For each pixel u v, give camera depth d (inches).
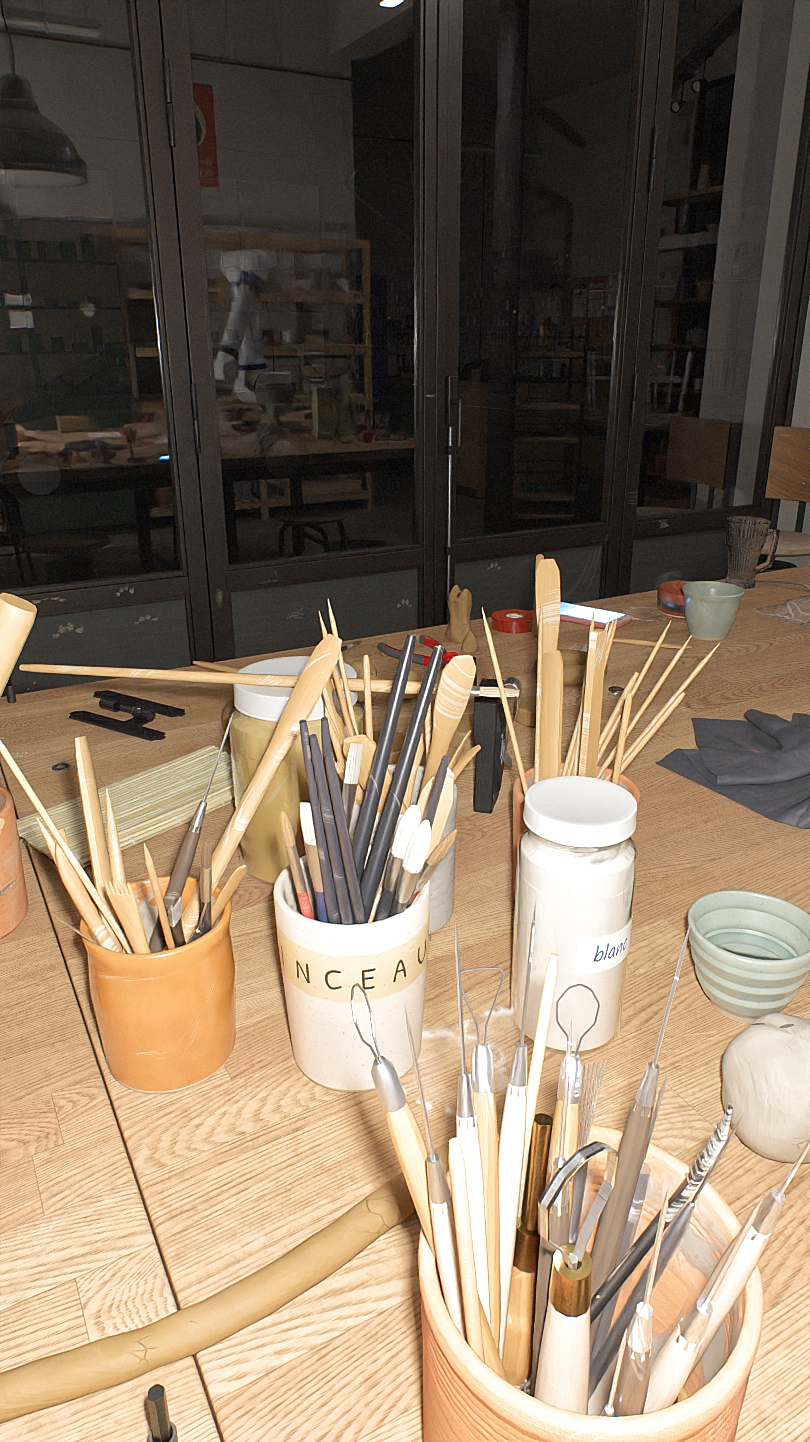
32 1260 18.51
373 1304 17.66
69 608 93.46
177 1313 16.84
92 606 94.53
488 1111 14.71
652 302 116.31
